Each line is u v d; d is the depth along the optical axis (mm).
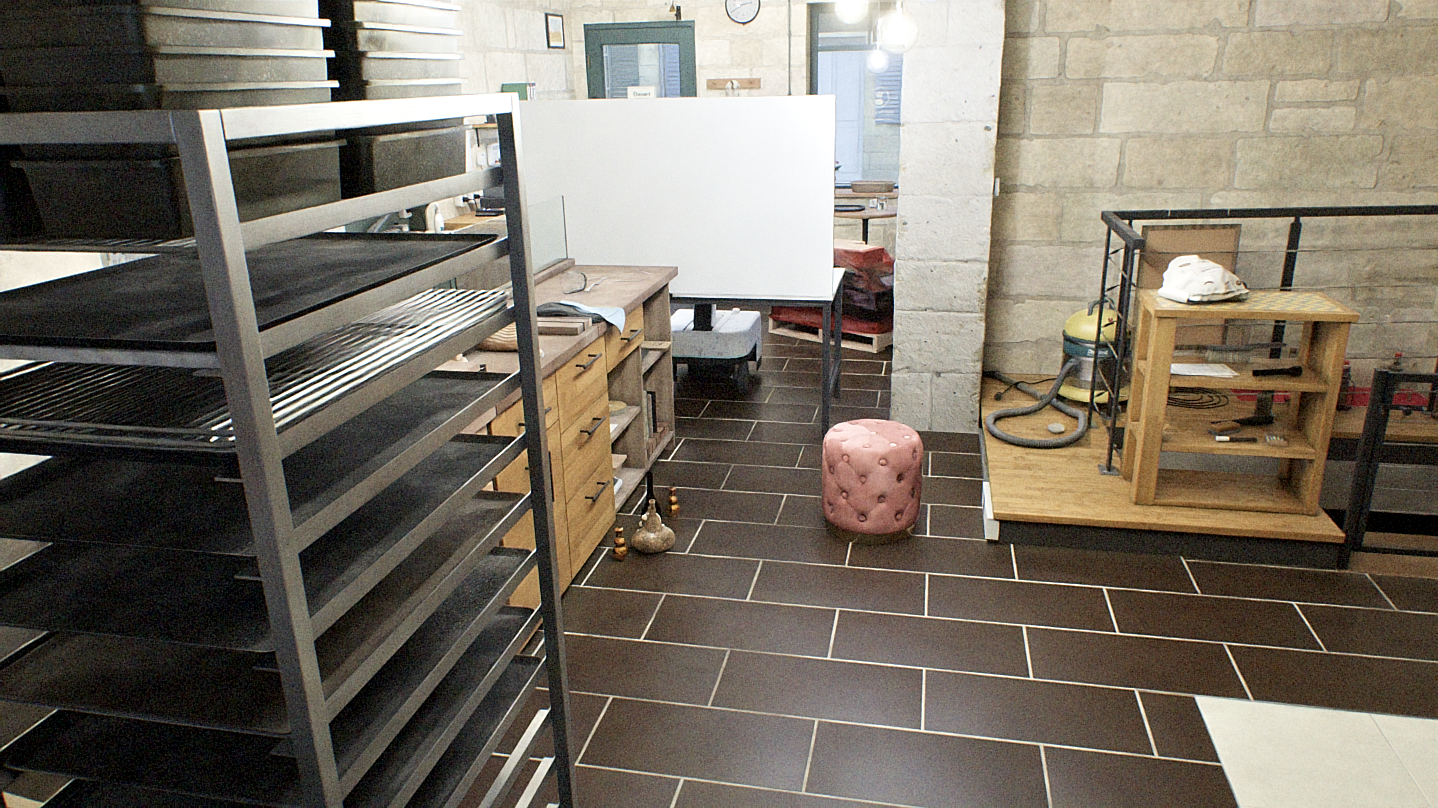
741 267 4627
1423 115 4576
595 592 3445
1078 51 4786
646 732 2704
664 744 2654
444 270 1202
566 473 3255
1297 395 3721
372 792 1184
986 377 5283
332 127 925
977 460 4533
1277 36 4595
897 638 3125
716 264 4647
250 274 1174
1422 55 4502
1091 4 4713
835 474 3716
